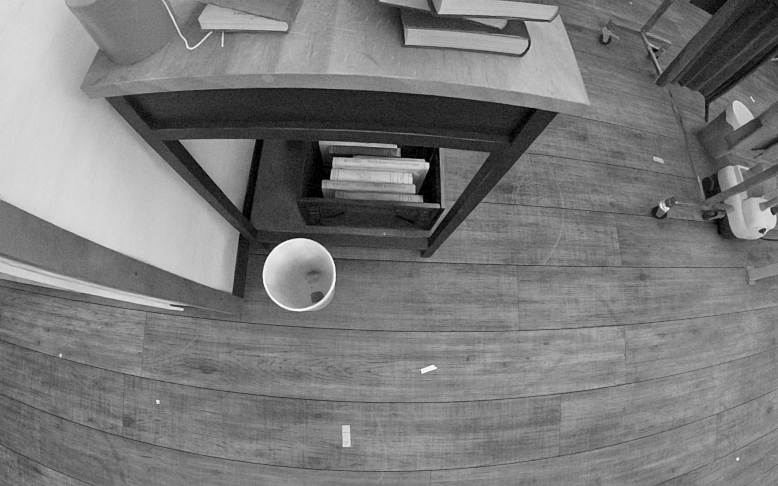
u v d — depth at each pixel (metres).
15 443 0.818
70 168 0.344
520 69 0.345
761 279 1.226
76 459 0.849
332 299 1.096
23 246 0.268
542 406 1.028
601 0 1.709
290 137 0.460
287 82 0.337
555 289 1.149
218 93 0.380
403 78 0.330
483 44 0.337
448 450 0.976
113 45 0.287
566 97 0.339
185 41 0.330
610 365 1.077
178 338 1.021
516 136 0.438
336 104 0.408
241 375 1.006
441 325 1.093
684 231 1.261
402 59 0.336
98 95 0.328
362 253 1.145
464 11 0.288
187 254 0.698
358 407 1.003
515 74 0.342
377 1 0.318
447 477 0.949
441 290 1.126
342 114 0.428
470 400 1.027
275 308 1.075
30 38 0.239
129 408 0.934
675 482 0.936
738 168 1.160
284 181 1.040
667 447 0.983
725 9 0.746
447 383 1.040
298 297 1.080
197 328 1.037
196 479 0.890
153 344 1.007
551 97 0.338
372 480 0.936
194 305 0.738
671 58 1.621
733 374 1.076
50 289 1.019
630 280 1.176
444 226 0.836
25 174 0.271
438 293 1.122
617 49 1.568
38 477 0.795
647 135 1.398
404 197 0.879
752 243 1.283
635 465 0.964
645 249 1.220
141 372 0.976
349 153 0.922
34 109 0.270
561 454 0.979
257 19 0.320
